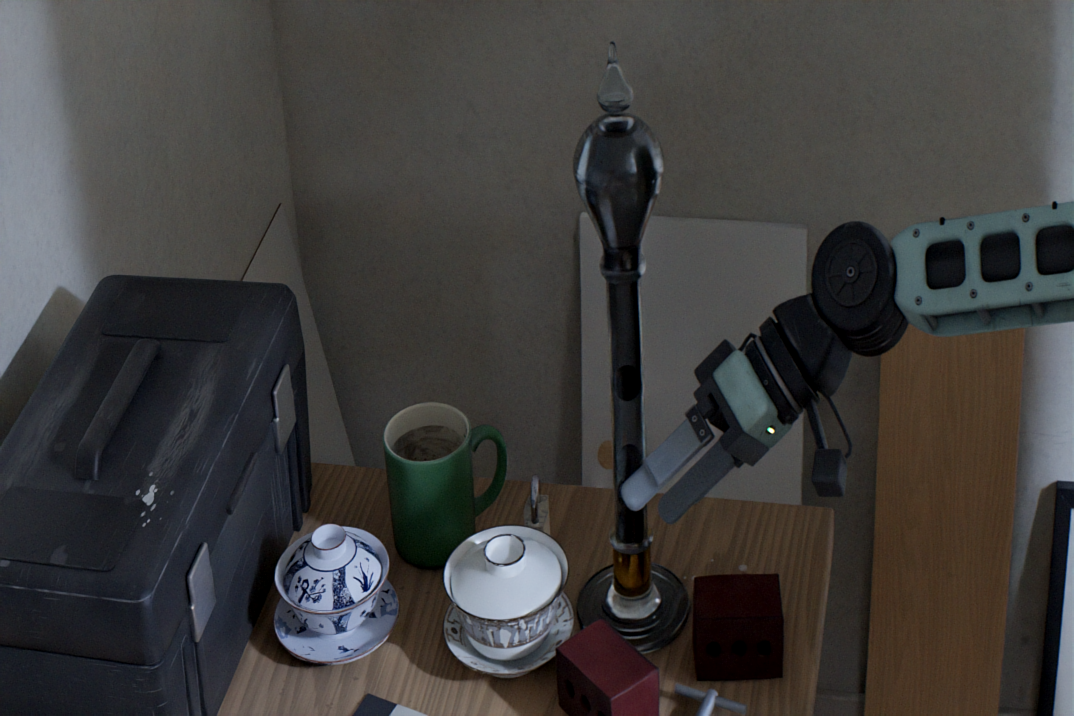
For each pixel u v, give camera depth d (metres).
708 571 1.697
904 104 2.197
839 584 2.513
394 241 2.585
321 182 2.593
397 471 1.756
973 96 2.153
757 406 1.493
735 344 2.386
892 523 2.371
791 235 2.316
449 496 1.751
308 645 1.735
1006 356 2.237
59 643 1.597
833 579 2.514
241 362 1.748
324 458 2.615
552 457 2.625
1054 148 2.132
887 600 2.405
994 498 2.298
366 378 2.698
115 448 1.692
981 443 2.285
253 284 1.839
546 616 1.618
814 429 1.502
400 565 1.801
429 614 1.742
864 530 2.463
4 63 1.854
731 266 2.362
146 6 2.150
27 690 1.638
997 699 2.374
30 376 1.935
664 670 1.620
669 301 2.411
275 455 1.793
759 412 1.492
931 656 2.400
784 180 2.308
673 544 1.734
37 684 1.629
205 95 2.319
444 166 2.505
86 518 1.624
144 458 1.672
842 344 1.504
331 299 2.666
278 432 1.781
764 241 2.334
